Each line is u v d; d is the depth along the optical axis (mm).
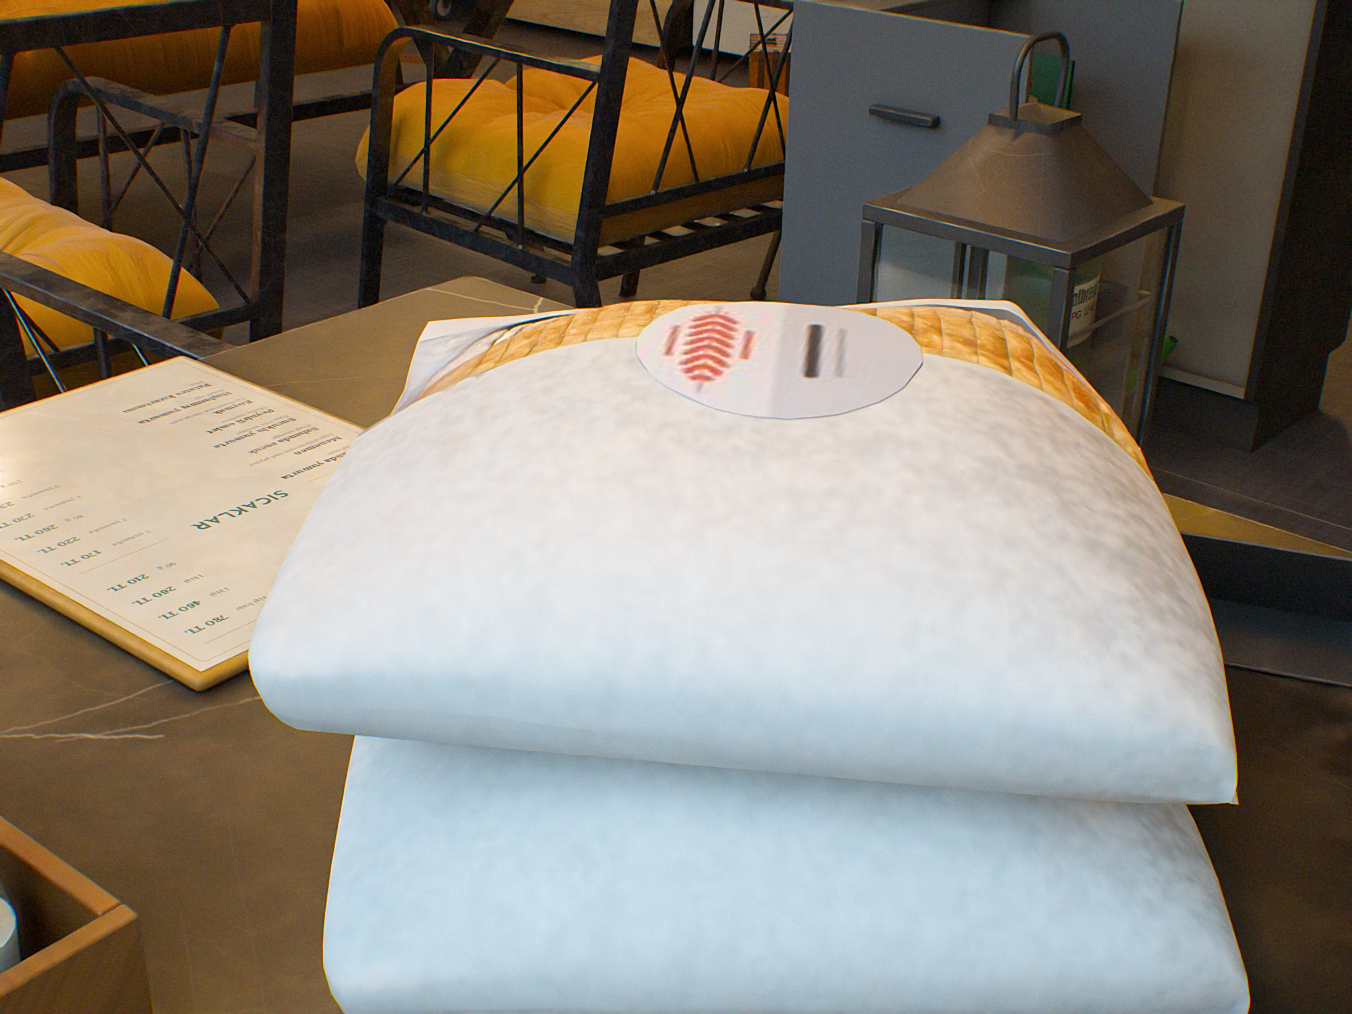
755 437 517
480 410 553
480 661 474
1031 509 498
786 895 504
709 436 518
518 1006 504
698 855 509
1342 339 2964
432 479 524
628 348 565
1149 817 540
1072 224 758
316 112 3285
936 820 519
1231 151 2624
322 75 5221
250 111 3198
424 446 547
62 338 1937
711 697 468
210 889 583
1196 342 2764
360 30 3769
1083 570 484
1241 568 750
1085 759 463
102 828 612
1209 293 2722
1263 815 636
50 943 508
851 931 502
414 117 2773
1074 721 459
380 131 2751
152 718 677
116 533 804
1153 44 2429
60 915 497
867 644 466
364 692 481
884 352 562
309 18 3683
